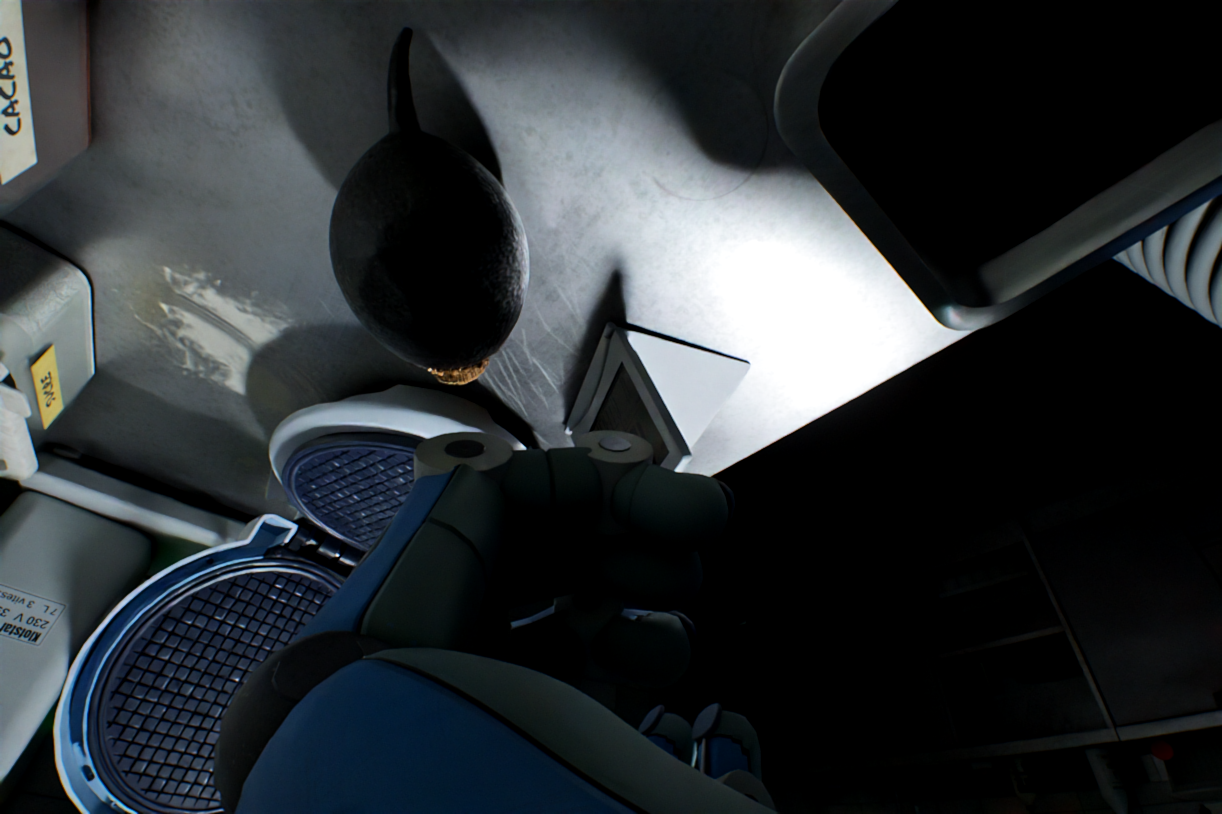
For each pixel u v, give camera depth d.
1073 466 1.854
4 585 0.386
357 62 0.197
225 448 0.418
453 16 0.184
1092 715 1.937
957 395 1.595
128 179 0.237
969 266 0.232
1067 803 1.869
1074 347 1.416
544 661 0.157
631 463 0.141
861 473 1.948
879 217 0.192
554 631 0.160
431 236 0.177
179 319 0.308
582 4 0.180
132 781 0.296
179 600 0.328
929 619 2.216
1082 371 1.484
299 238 0.260
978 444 1.776
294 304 0.294
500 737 0.051
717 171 0.224
